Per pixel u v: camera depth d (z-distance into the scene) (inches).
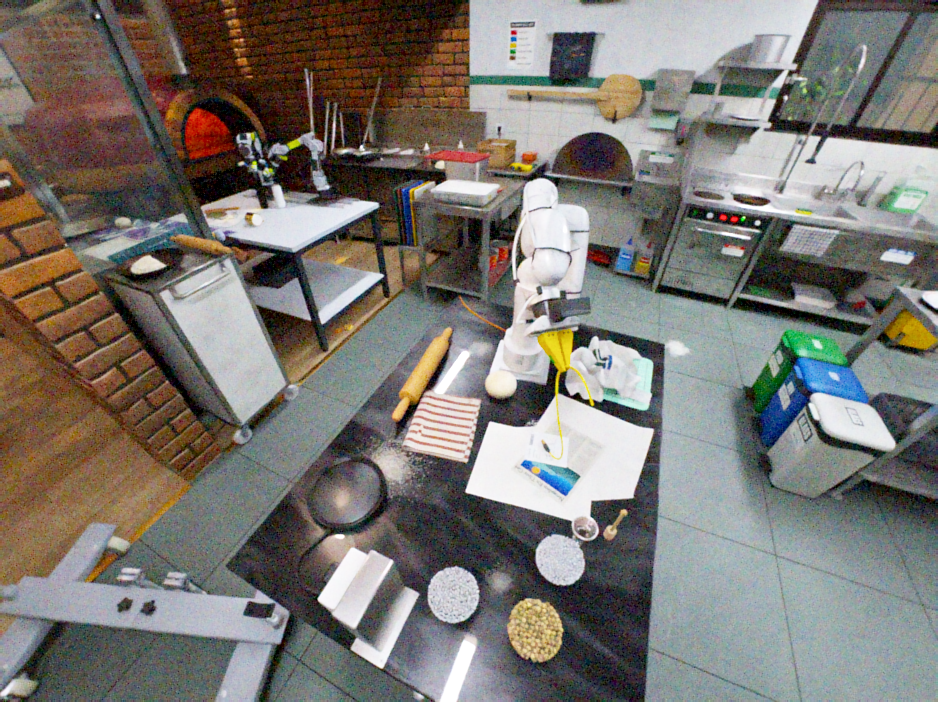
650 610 24.16
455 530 29.06
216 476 69.97
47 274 42.12
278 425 80.37
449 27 120.68
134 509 64.00
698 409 82.97
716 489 66.96
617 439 35.82
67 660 46.01
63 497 65.44
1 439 76.16
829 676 44.40
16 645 42.58
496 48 119.11
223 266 60.27
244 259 146.58
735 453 73.18
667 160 118.56
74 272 44.77
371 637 19.76
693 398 85.75
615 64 108.81
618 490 31.50
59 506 63.97
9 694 40.80
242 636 43.14
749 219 98.88
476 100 132.16
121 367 53.05
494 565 26.89
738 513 63.04
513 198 106.47
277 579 25.91
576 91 117.59
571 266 35.90
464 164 103.27
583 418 38.00
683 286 119.04
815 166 102.73
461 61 125.87
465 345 47.76
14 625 44.29
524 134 133.04
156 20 103.59
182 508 64.48
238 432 74.02
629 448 34.93
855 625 48.69
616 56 107.43
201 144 142.30
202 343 60.50
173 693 43.89
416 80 136.21
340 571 19.80
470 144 142.24
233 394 69.21
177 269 56.07
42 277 41.74
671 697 43.76
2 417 81.45
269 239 83.24
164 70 169.25
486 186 97.69
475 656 22.38
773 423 71.49
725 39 94.67
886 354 98.05
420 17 122.10
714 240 106.30
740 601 52.05
